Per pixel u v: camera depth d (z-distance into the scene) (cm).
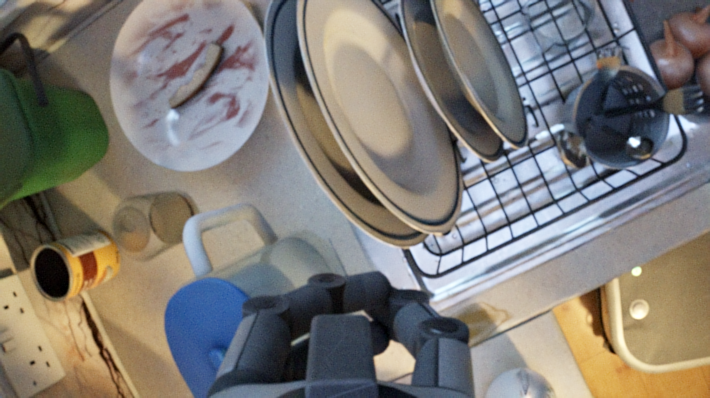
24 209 64.5
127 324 70.2
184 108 66.1
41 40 63.6
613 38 64.4
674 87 73.4
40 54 66.7
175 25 64.6
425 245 66.2
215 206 68.6
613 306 135.0
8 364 51.2
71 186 68.9
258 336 16.4
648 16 81.1
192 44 65.5
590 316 161.7
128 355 70.6
